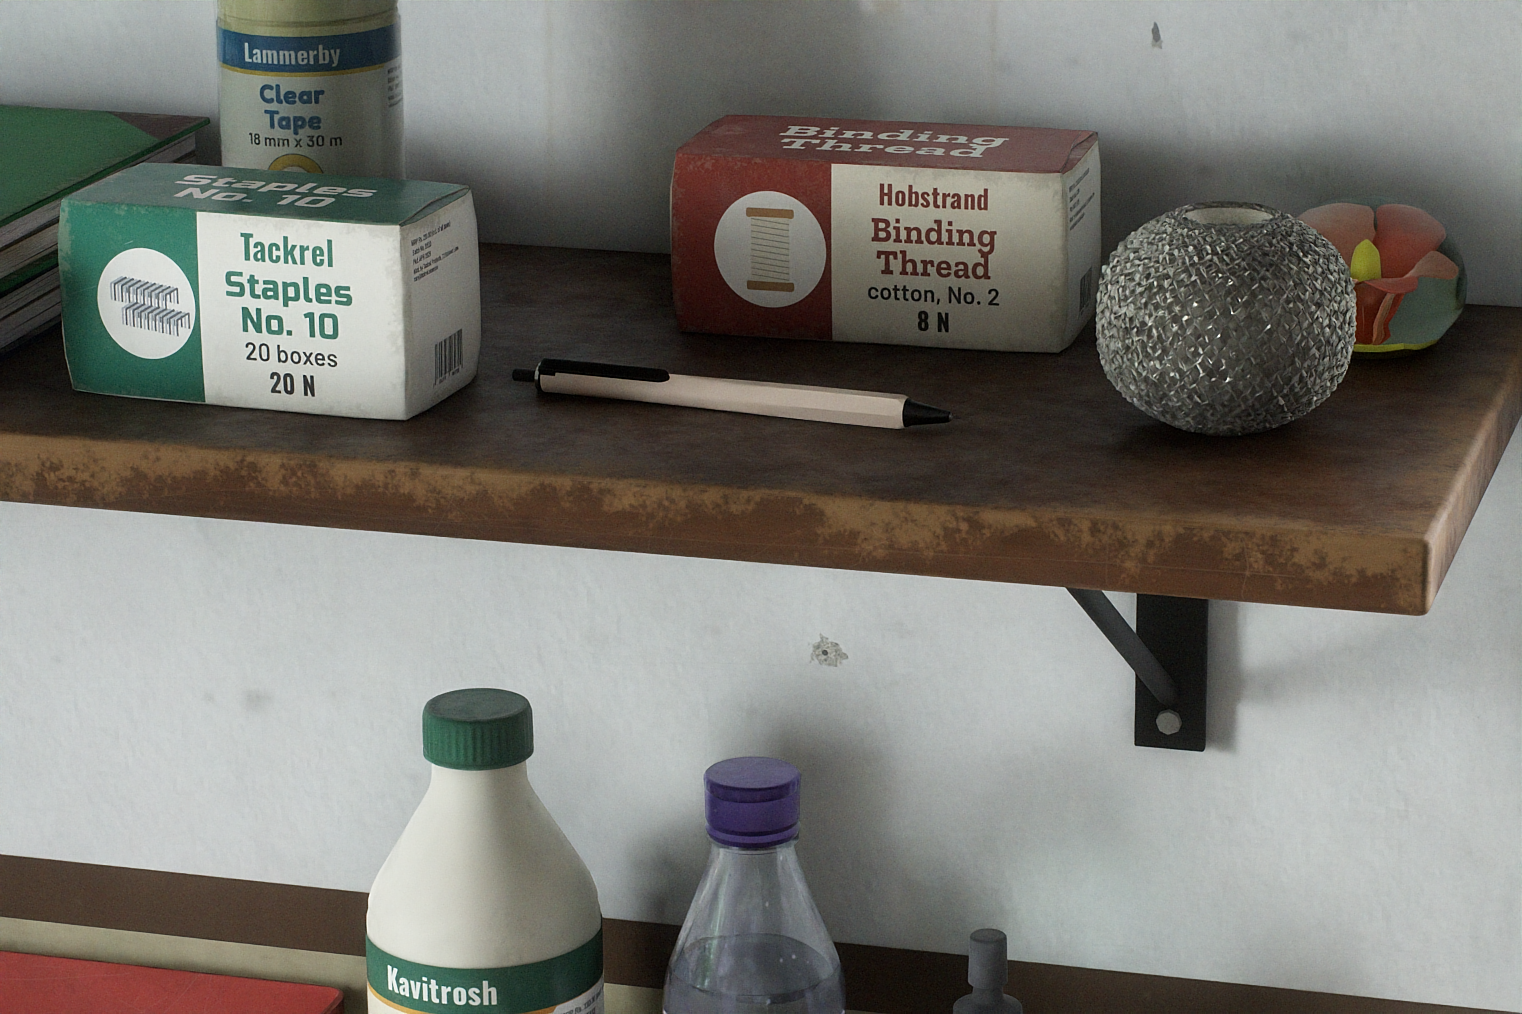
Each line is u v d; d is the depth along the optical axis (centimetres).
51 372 135.6
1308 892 150.1
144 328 131.8
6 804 163.6
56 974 163.5
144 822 162.2
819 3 145.9
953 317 136.8
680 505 124.0
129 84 153.8
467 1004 148.2
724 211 137.6
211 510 128.2
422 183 133.2
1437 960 149.5
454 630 156.4
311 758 159.5
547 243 151.1
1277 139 142.9
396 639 157.1
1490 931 148.7
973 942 147.3
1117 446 127.0
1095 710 150.4
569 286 145.2
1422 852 148.6
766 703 153.8
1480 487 127.8
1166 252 125.7
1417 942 149.5
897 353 136.9
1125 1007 153.2
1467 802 147.6
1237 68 142.6
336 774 159.4
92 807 162.6
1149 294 125.5
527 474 125.1
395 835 159.4
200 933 162.8
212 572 158.4
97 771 162.1
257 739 159.9
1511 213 141.5
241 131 141.1
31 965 163.7
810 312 137.9
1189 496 122.3
